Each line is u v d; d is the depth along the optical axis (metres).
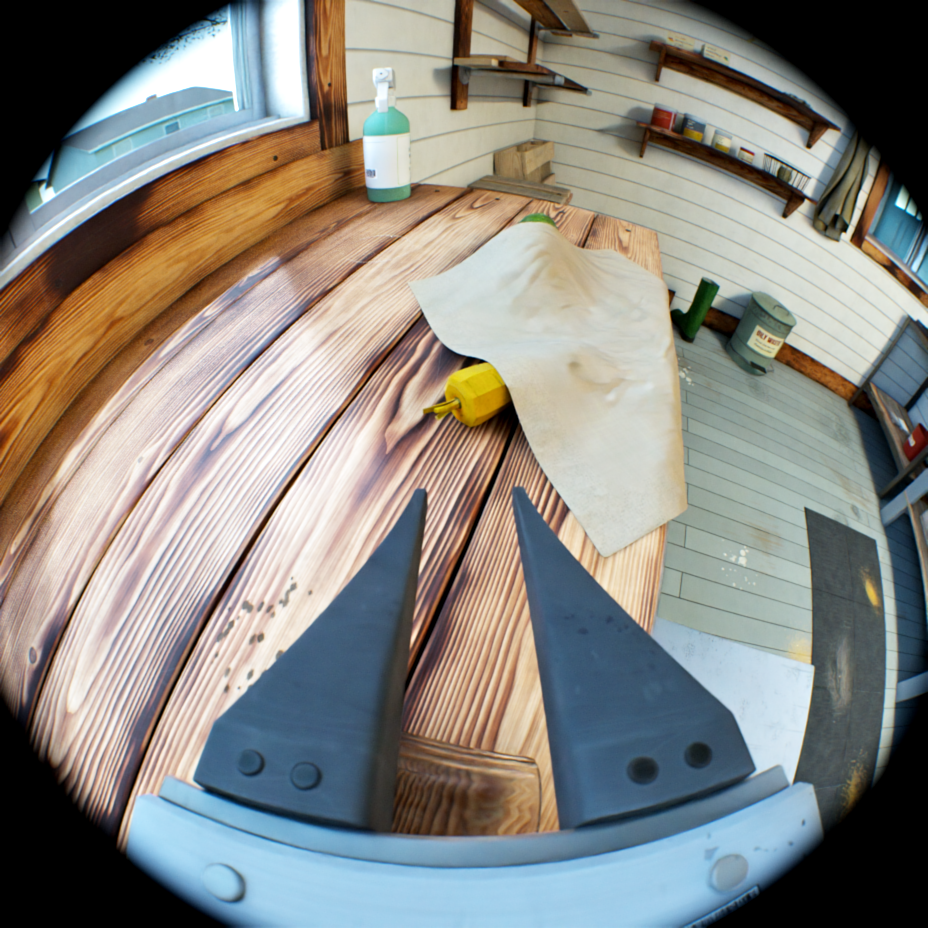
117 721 0.116
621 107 1.193
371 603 0.077
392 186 0.476
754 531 1.162
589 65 1.063
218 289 0.345
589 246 0.423
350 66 0.389
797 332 1.643
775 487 1.280
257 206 0.390
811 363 1.710
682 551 1.118
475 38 0.621
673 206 1.498
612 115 1.245
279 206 0.426
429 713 0.146
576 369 0.251
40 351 0.192
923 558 0.824
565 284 0.318
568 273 0.325
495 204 0.502
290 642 0.160
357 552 0.189
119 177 0.225
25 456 0.200
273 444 0.225
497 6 0.588
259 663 0.152
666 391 0.268
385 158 0.436
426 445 0.230
